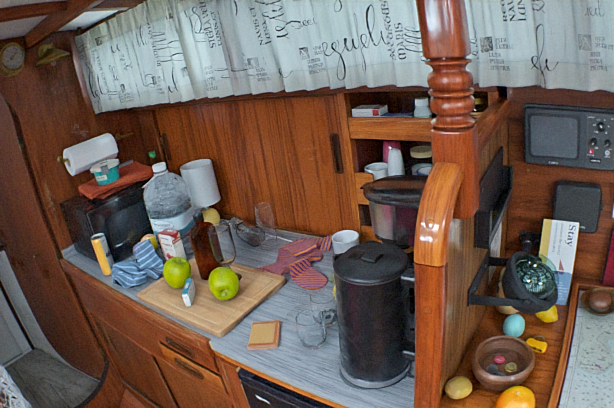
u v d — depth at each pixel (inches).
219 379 45.05
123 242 62.81
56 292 73.13
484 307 36.94
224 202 71.64
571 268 35.04
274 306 46.55
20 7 38.64
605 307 31.54
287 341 40.49
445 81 21.05
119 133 74.35
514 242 42.07
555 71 25.85
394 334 30.69
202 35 45.64
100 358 76.04
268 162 61.10
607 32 22.01
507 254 43.08
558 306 35.04
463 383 28.00
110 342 70.60
